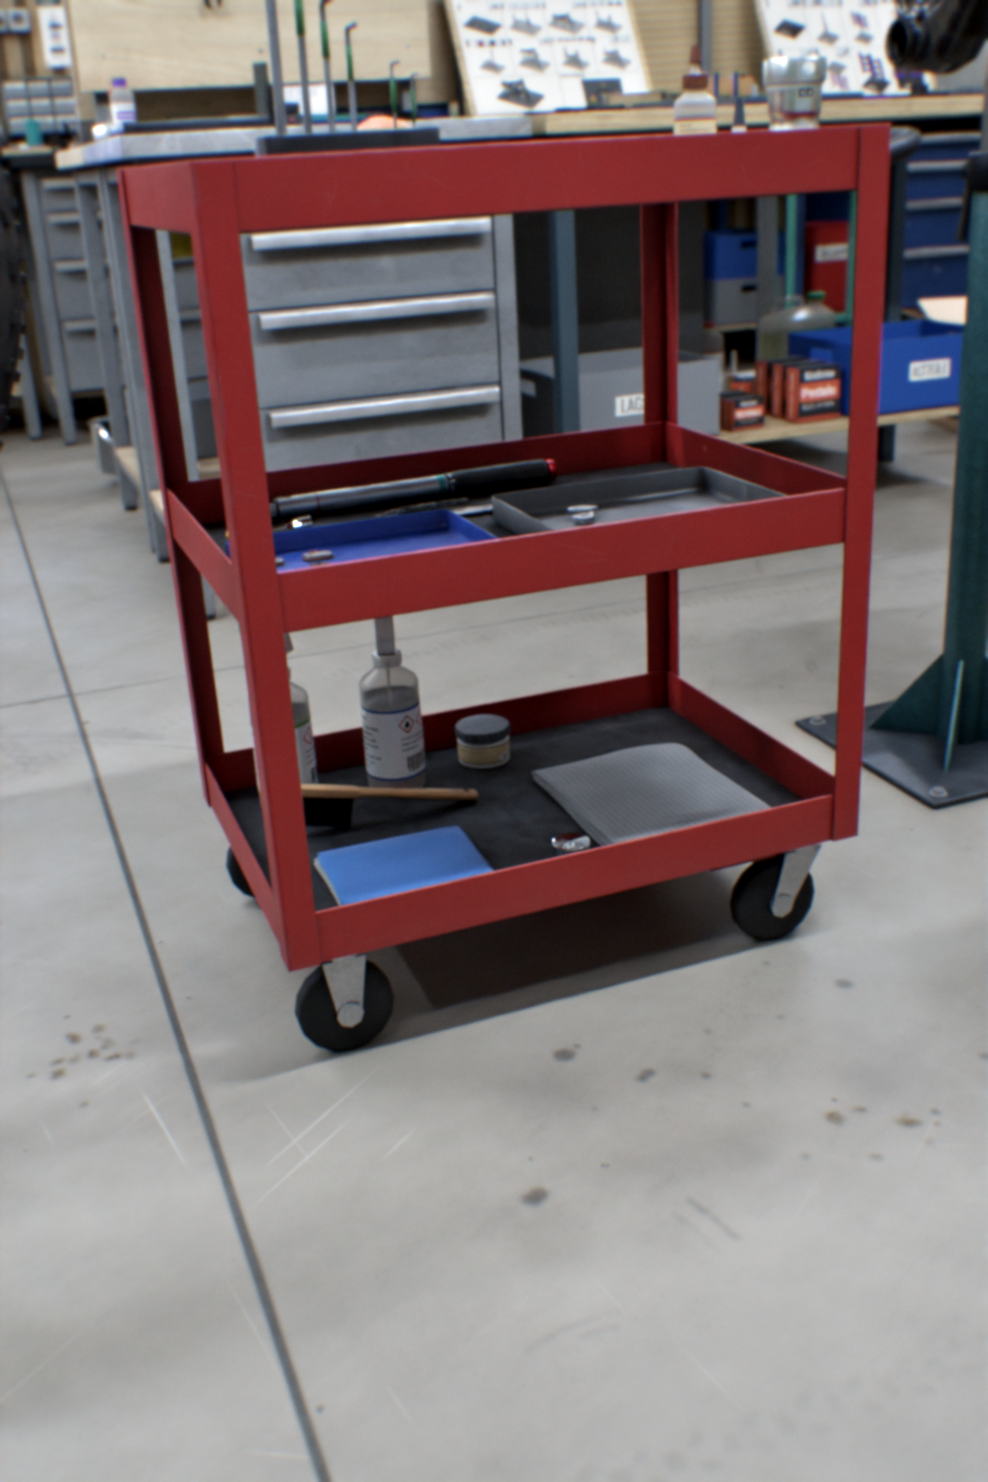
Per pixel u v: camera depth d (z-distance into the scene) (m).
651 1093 1.343
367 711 1.651
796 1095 1.328
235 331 1.123
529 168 1.166
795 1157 1.247
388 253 2.710
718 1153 1.257
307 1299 1.121
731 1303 1.093
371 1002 1.416
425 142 1.156
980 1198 1.185
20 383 4.841
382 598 1.247
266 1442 0.995
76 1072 1.423
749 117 2.830
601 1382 1.029
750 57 3.474
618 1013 1.470
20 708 2.419
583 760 1.725
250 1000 1.531
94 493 4.037
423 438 2.859
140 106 3.015
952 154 5.550
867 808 1.885
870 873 1.719
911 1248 1.136
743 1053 1.394
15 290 1.189
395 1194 1.230
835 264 5.616
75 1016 1.519
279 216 1.109
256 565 1.193
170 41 2.898
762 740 1.680
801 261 5.471
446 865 1.477
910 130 1.314
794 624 2.613
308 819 1.585
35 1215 1.228
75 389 4.718
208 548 1.345
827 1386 1.014
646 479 1.580
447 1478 0.960
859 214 1.285
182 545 1.513
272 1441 0.996
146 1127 1.335
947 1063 1.360
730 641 2.543
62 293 4.605
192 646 1.649
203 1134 1.321
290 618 1.223
